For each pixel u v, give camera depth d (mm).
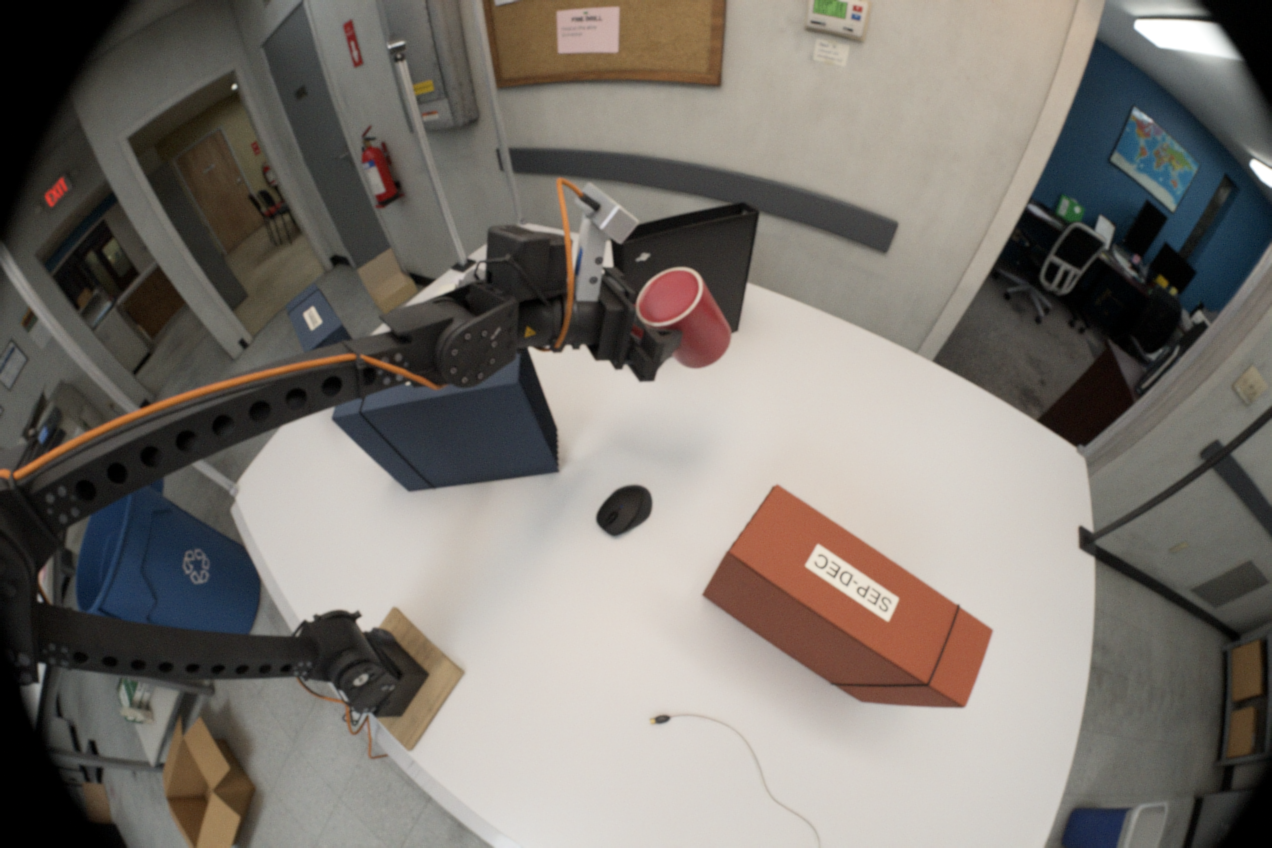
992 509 604
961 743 383
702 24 628
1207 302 1300
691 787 391
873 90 610
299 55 903
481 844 742
